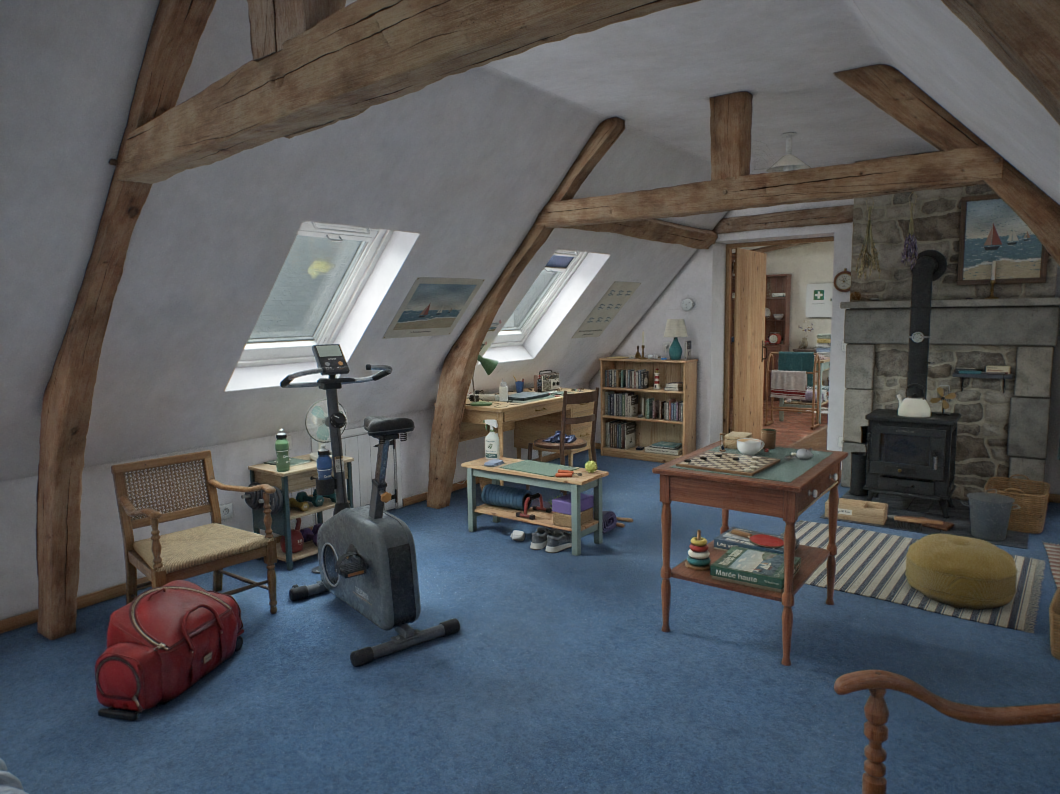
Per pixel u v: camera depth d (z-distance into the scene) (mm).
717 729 2383
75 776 2192
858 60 3131
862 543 4212
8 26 1952
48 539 3055
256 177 2834
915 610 3289
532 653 2935
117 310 2886
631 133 4304
